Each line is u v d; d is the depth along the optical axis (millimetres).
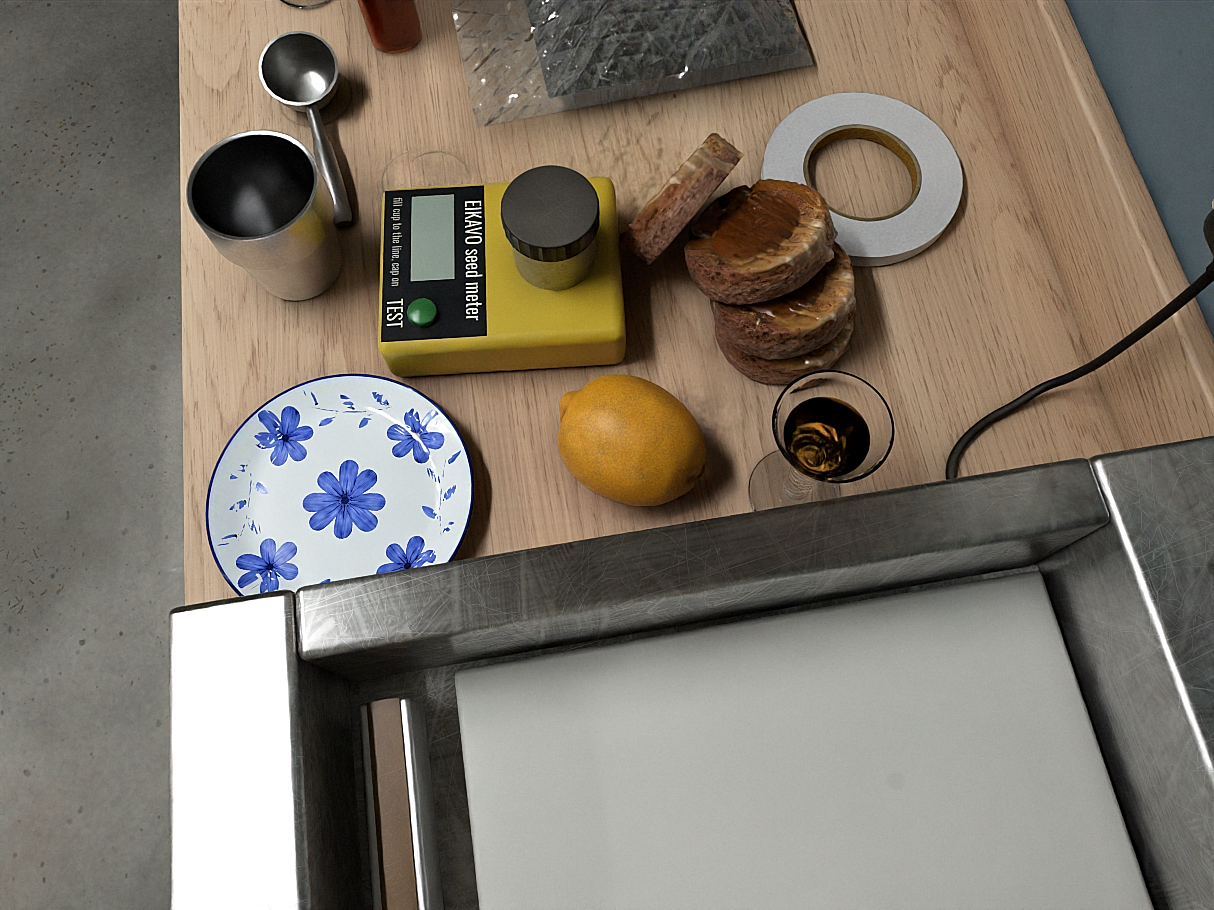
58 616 1451
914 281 640
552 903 385
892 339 625
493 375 618
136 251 1678
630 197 666
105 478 1529
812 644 420
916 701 411
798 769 402
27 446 1550
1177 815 364
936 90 695
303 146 571
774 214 574
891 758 403
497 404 611
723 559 370
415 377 619
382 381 598
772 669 416
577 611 365
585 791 400
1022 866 388
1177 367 532
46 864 1329
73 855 1332
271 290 625
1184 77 522
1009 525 373
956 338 624
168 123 1776
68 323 1629
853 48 710
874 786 399
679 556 370
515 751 406
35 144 1762
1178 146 535
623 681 415
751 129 685
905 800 397
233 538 569
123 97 1798
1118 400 592
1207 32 499
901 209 645
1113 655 391
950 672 415
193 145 685
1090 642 407
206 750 347
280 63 685
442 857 402
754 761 403
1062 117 604
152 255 1675
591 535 580
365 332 630
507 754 405
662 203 567
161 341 1615
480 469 596
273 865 333
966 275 641
